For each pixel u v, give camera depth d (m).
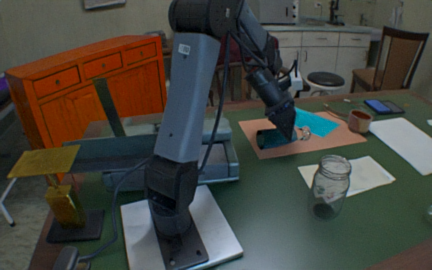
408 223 0.443
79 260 0.395
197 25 0.361
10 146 2.220
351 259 0.394
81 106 1.398
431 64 2.201
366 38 2.444
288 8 2.258
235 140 0.758
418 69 2.393
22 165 0.375
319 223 0.475
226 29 0.390
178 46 0.377
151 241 0.437
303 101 0.997
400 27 2.526
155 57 1.782
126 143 0.526
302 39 2.333
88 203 0.538
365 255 0.397
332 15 2.596
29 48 2.341
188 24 0.368
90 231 0.455
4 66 2.202
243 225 0.484
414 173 0.577
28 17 2.186
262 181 0.596
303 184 0.579
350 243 0.424
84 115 1.430
